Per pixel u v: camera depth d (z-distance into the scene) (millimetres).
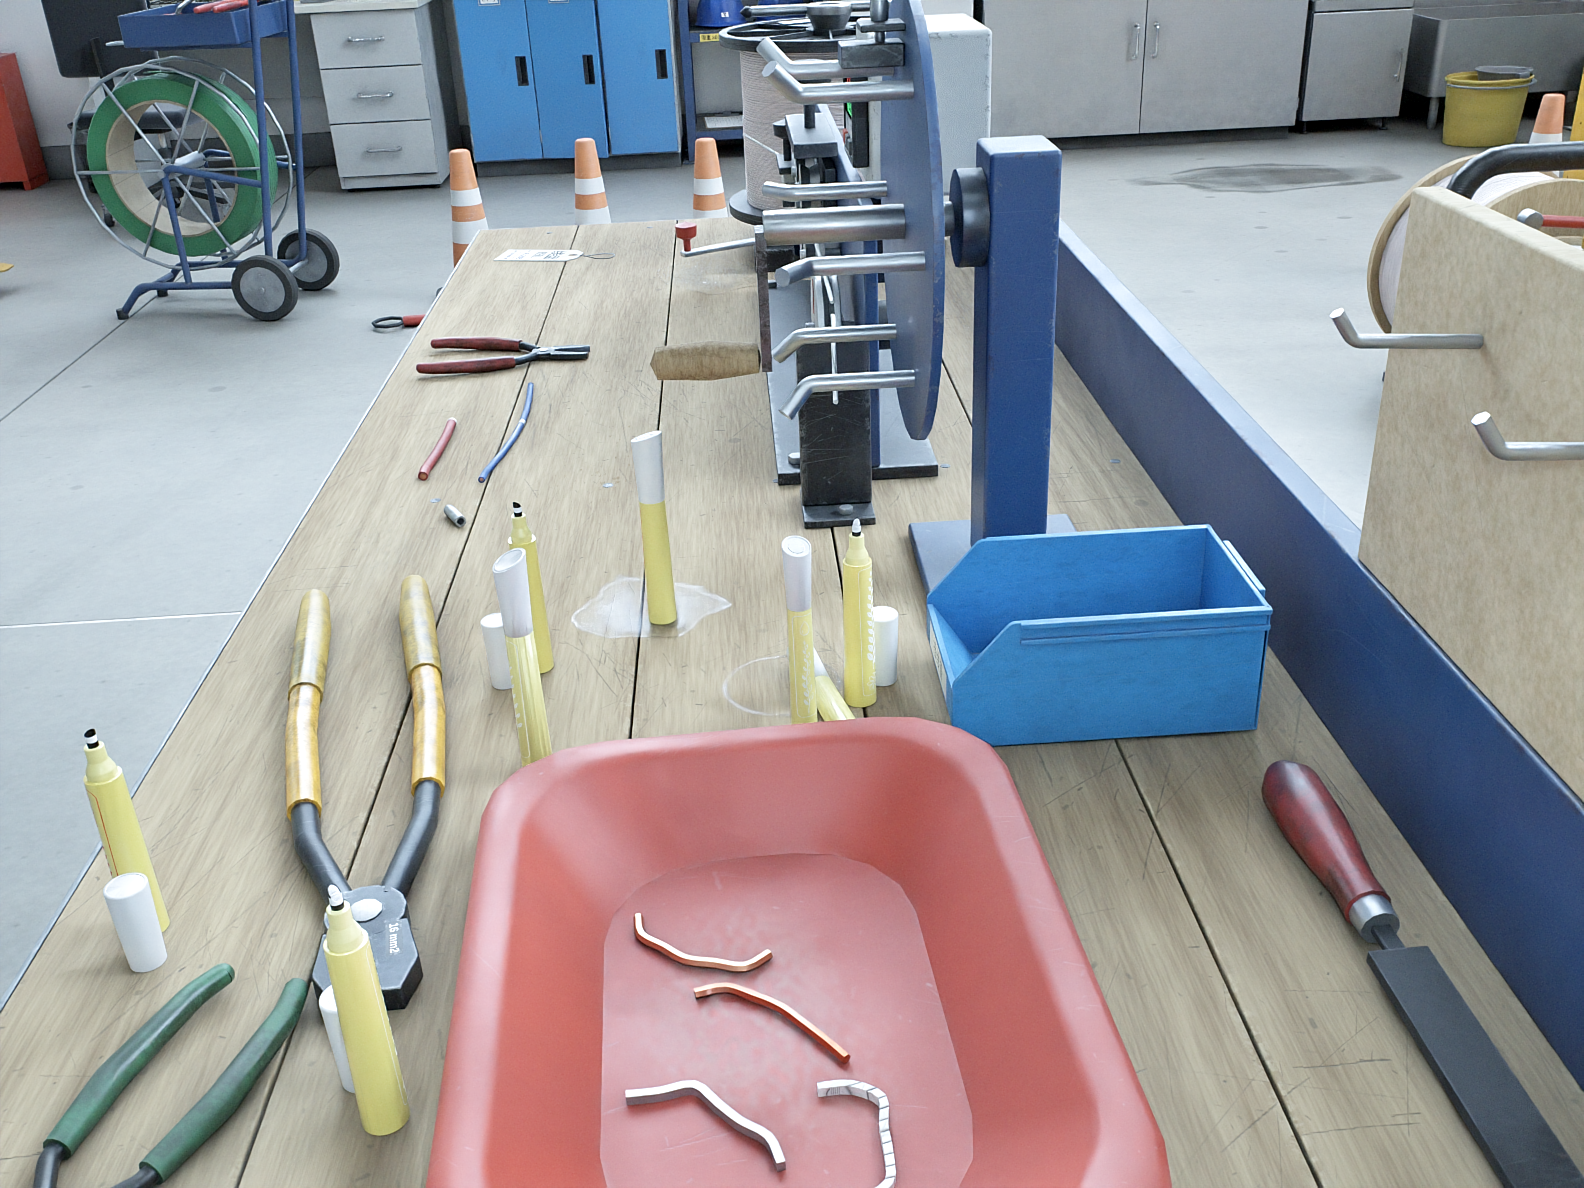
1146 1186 453
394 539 1023
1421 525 642
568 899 629
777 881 658
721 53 6637
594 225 1877
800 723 767
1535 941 563
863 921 631
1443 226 606
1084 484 1061
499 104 6200
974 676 733
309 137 6707
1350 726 728
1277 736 756
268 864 693
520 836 634
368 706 820
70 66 5335
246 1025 596
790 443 1130
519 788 662
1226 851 672
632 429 1201
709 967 607
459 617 913
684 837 675
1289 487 794
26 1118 556
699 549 988
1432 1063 542
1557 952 548
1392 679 676
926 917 627
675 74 6222
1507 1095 524
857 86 747
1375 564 692
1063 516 988
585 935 619
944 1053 560
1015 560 814
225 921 656
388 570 978
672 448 1159
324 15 5833
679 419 1218
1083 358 1248
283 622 916
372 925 630
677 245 1763
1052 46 6146
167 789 753
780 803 682
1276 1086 547
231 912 662
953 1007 577
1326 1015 577
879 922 630
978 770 660
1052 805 710
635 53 6137
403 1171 526
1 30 6435
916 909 636
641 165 6383
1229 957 609
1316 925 624
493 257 1746
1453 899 629
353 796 741
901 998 588
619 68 6161
